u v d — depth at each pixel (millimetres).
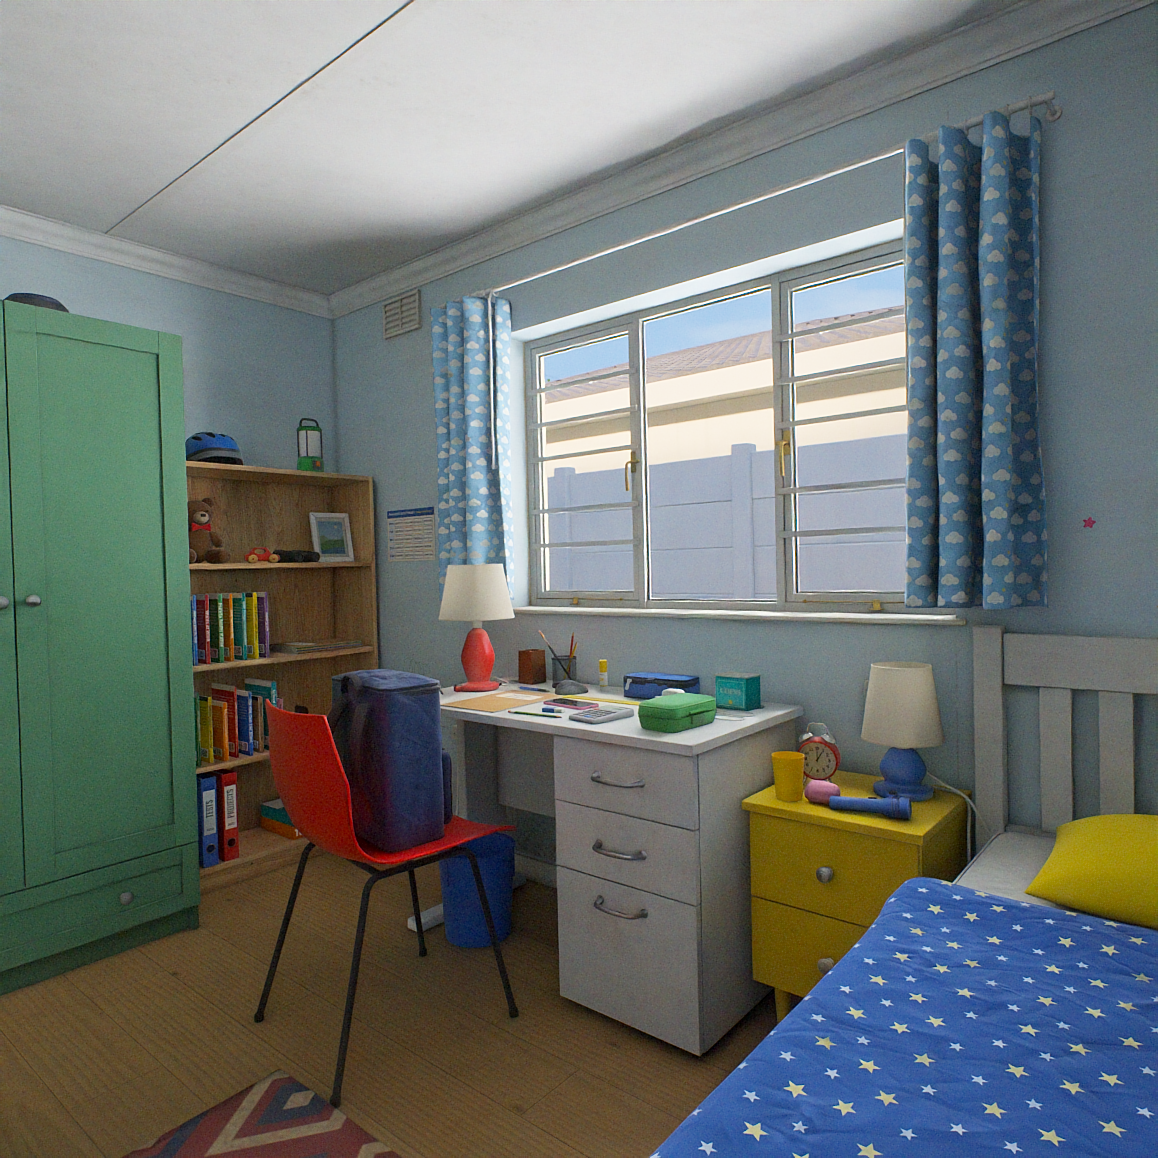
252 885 2810
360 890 2743
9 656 2087
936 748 1919
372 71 1883
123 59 1818
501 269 2819
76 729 2213
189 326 3018
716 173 2256
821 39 1807
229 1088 1704
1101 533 1690
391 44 1788
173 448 2412
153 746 2370
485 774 2614
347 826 1686
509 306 2765
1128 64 1636
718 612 2323
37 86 1910
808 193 2084
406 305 3154
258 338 3230
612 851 1862
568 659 2503
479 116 2082
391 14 1692
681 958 1746
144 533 2354
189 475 2954
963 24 1768
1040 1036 939
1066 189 1712
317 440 3191
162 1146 1523
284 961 2255
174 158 2255
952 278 1715
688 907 1731
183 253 2923
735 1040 1831
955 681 1887
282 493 3269
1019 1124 795
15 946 2100
